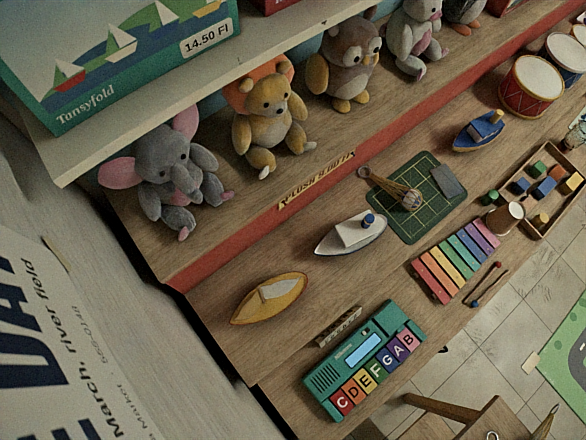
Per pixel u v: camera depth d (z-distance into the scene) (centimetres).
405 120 92.1
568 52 103.7
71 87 33.4
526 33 104.2
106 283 47.2
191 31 37.6
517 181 116.7
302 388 96.8
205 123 79.0
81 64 32.2
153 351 46.6
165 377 43.8
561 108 108.4
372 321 101.6
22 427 15.9
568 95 110.6
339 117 80.2
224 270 87.9
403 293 106.5
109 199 72.3
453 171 98.7
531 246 112.3
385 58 86.9
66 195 56.1
